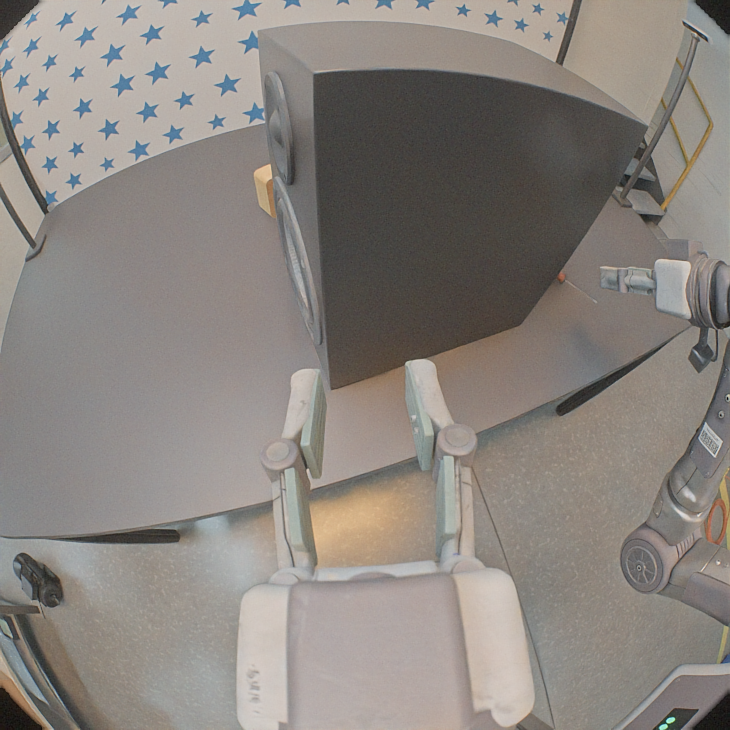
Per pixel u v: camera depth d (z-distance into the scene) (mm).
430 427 128
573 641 818
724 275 149
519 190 209
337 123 128
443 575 55
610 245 582
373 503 1062
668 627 751
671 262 210
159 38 355
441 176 179
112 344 412
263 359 418
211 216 528
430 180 179
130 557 883
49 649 523
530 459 1149
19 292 446
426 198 192
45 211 551
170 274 469
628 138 173
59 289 451
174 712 584
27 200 568
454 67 118
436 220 213
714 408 181
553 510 1066
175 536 932
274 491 118
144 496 331
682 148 1341
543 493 1094
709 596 134
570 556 986
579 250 557
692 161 1311
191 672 712
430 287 287
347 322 287
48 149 420
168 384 394
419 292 287
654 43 475
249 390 400
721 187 1176
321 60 110
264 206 517
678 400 1296
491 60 142
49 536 277
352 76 108
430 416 132
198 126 625
